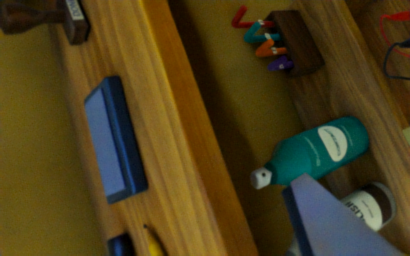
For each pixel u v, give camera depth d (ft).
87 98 1.019
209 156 0.802
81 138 1.187
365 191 1.504
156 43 0.858
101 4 1.024
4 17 0.962
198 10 1.822
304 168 1.329
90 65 1.099
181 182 0.809
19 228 1.051
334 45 1.700
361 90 1.620
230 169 1.523
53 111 1.238
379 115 1.570
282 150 1.355
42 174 1.135
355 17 2.155
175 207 0.833
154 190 0.890
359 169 1.650
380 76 1.606
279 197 1.594
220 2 1.933
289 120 1.825
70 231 1.109
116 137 0.911
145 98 0.891
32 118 1.190
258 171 1.277
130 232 0.996
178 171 0.815
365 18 2.113
